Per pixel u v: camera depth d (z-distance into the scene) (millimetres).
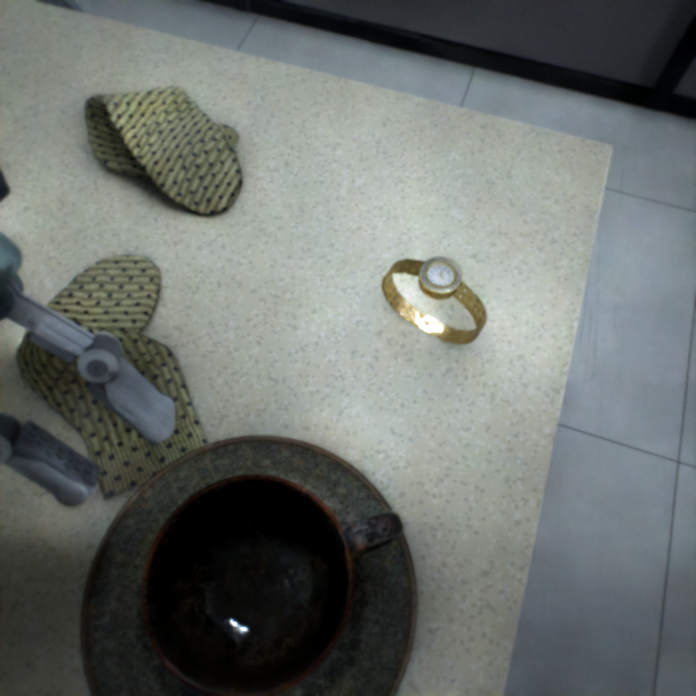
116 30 483
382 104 450
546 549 1019
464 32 1463
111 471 323
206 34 1568
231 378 353
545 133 439
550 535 1029
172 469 313
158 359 350
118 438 331
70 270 384
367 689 276
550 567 1007
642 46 1350
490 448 336
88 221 401
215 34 1569
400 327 369
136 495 306
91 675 271
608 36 1356
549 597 987
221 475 320
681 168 1388
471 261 390
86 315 365
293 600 287
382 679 276
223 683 237
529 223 404
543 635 962
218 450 319
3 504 320
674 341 1193
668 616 976
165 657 236
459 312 374
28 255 389
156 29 1575
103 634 283
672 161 1397
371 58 1536
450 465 332
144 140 409
